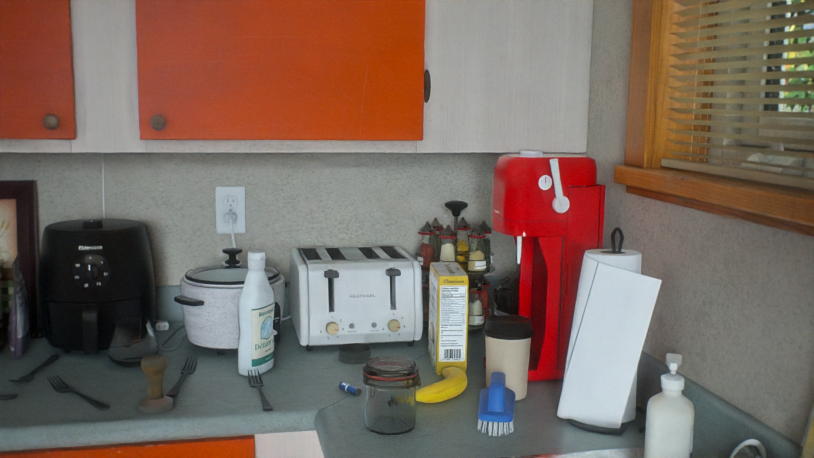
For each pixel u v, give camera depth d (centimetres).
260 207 208.4
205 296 175.5
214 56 160.2
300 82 164.2
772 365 121.0
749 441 121.6
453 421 145.1
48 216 198.7
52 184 197.8
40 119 155.7
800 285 114.8
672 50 151.0
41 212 198.3
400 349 186.1
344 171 211.3
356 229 214.1
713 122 138.5
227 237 207.9
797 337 115.6
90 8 156.4
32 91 154.7
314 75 164.5
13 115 154.7
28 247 194.1
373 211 214.3
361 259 188.5
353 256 192.0
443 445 135.0
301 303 180.6
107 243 175.5
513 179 158.9
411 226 216.9
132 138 161.3
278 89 163.5
